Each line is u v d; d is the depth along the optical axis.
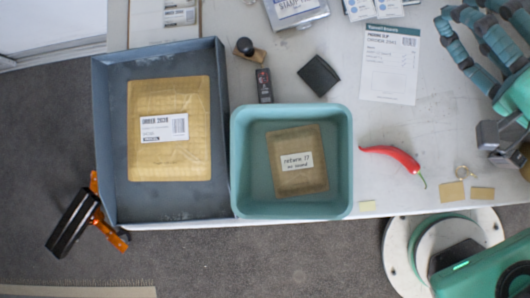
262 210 0.623
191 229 1.454
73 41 1.454
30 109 1.536
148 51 0.665
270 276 1.421
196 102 0.677
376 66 0.667
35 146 1.529
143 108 0.684
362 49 0.671
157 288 1.464
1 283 1.542
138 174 0.695
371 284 1.384
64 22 1.262
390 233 1.336
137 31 0.709
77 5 1.145
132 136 0.694
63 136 1.516
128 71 0.705
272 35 0.687
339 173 0.656
